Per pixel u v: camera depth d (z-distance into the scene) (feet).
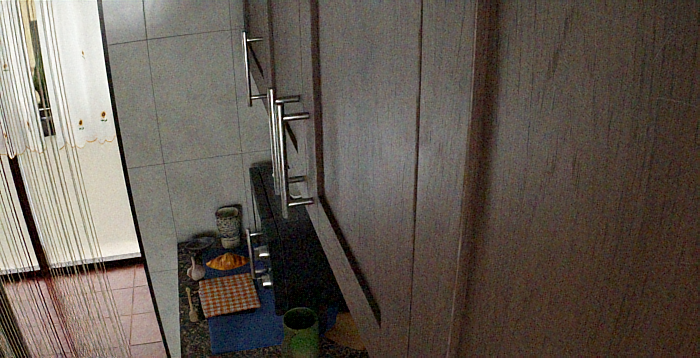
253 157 6.067
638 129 0.602
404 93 1.280
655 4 0.537
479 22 0.904
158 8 5.116
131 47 5.205
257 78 4.619
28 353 6.891
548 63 0.762
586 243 0.732
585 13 0.660
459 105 1.009
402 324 1.534
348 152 1.990
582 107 0.702
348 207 2.104
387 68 1.371
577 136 0.723
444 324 1.223
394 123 1.378
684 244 0.549
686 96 0.519
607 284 0.694
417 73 1.186
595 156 0.690
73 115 8.998
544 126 0.798
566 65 0.721
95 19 8.597
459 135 1.028
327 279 5.000
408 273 1.427
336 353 4.711
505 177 0.935
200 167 5.952
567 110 0.736
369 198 1.800
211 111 5.719
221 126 5.819
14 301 9.803
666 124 0.555
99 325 9.343
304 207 5.140
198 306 5.239
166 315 6.647
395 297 1.567
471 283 1.124
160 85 5.454
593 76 0.669
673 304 0.572
